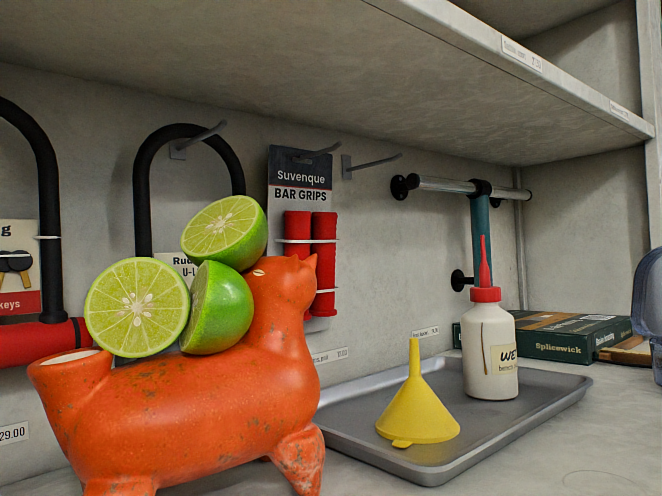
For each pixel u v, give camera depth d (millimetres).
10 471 379
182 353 322
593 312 909
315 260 368
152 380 289
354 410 502
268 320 340
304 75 447
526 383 568
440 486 338
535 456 379
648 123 762
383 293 702
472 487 334
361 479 354
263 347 334
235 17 335
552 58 956
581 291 925
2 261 351
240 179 493
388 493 332
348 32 366
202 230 349
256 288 348
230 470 381
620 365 650
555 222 959
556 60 950
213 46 378
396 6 330
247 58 404
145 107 469
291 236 527
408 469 339
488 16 893
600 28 889
